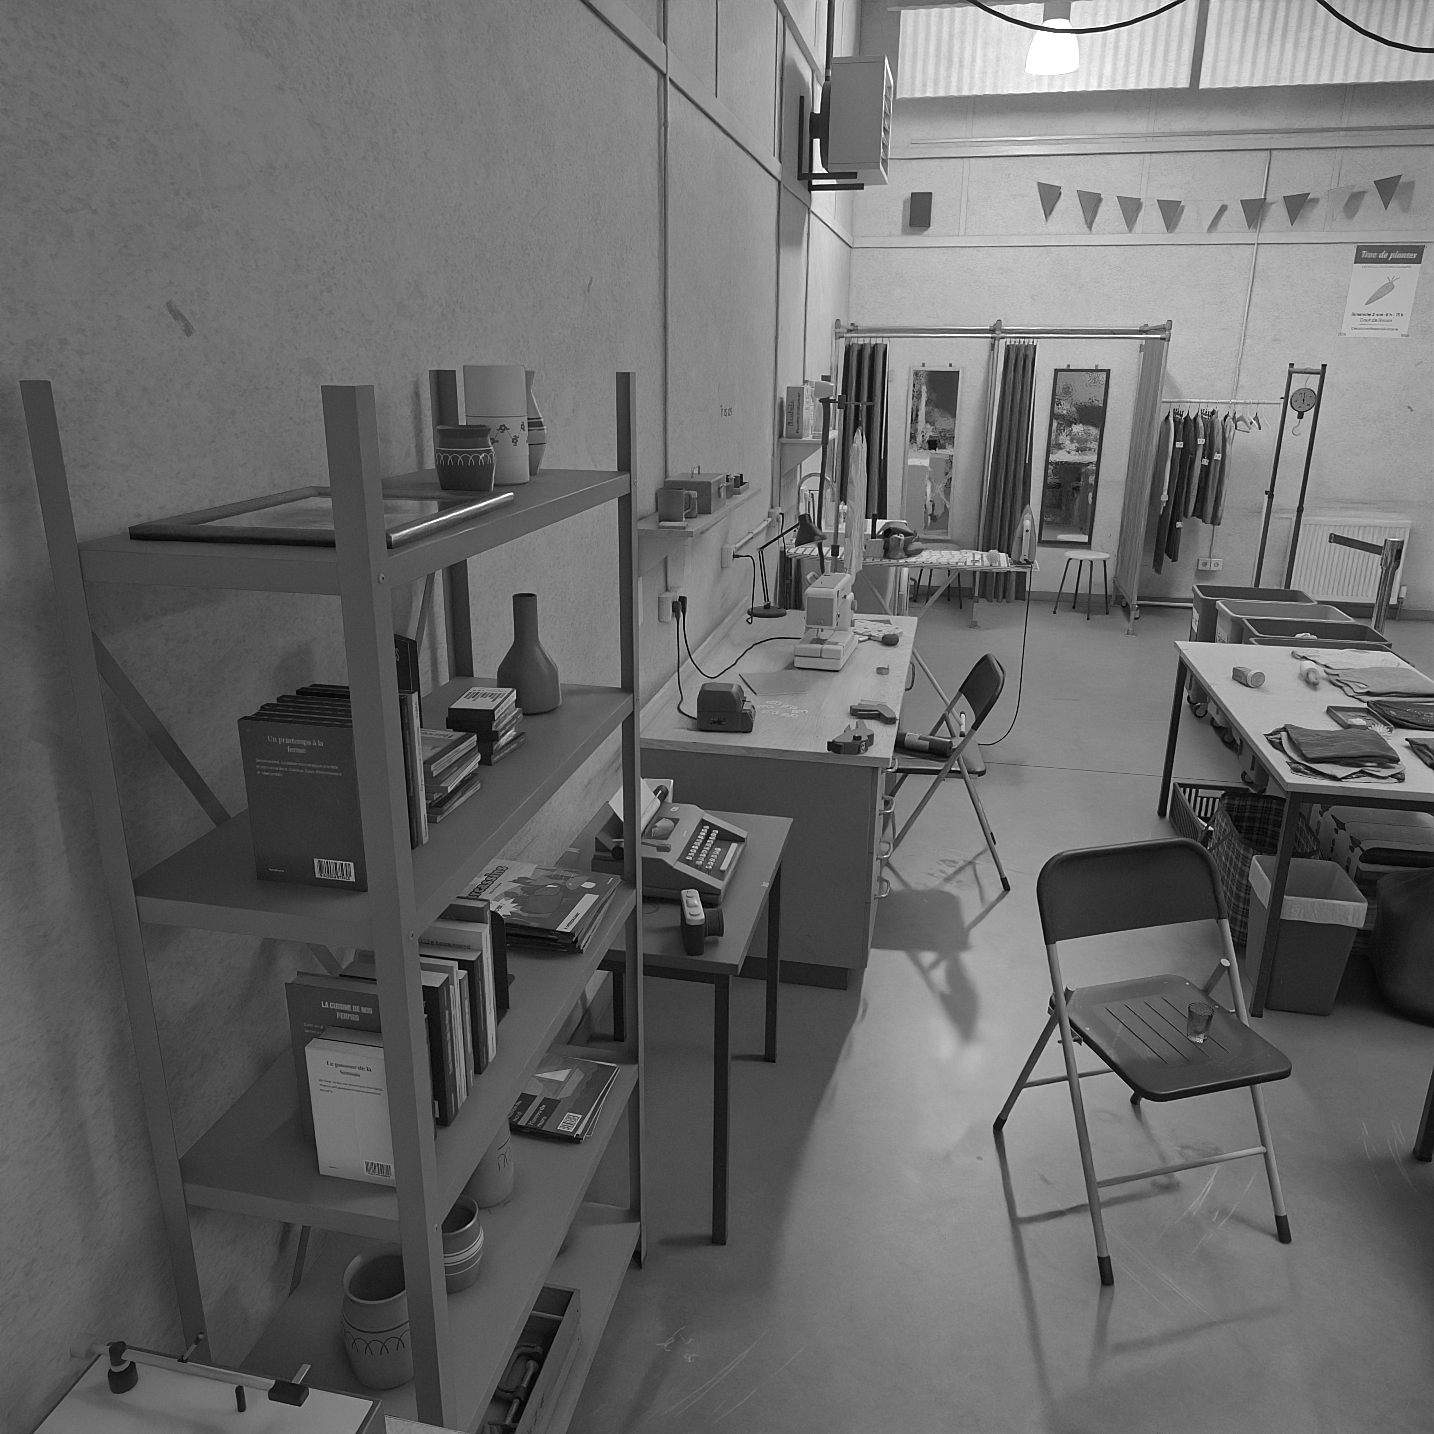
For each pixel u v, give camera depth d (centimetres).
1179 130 764.5
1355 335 778.1
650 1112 282.7
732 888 247.9
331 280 162.1
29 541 112.5
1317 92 741.6
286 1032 164.9
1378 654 417.1
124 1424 109.6
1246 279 782.2
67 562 111.1
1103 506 846.6
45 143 110.9
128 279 123.1
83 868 123.0
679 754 325.9
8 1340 117.4
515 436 164.3
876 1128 277.6
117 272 121.5
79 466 118.2
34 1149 119.0
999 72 713.2
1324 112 744.0
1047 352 823.3
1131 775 513.2
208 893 122.9
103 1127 128.9
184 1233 135.9
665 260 332.7
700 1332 219.3
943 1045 311.2
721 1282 231.2
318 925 118.1
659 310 333.6
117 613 125.2
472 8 199.6
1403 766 309.8
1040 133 782.7
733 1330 219.9
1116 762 529.5
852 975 345.9
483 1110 146.9
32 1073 118.0
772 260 513.5
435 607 202.5
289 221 151.1
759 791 323.9
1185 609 852.1
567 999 172.6
